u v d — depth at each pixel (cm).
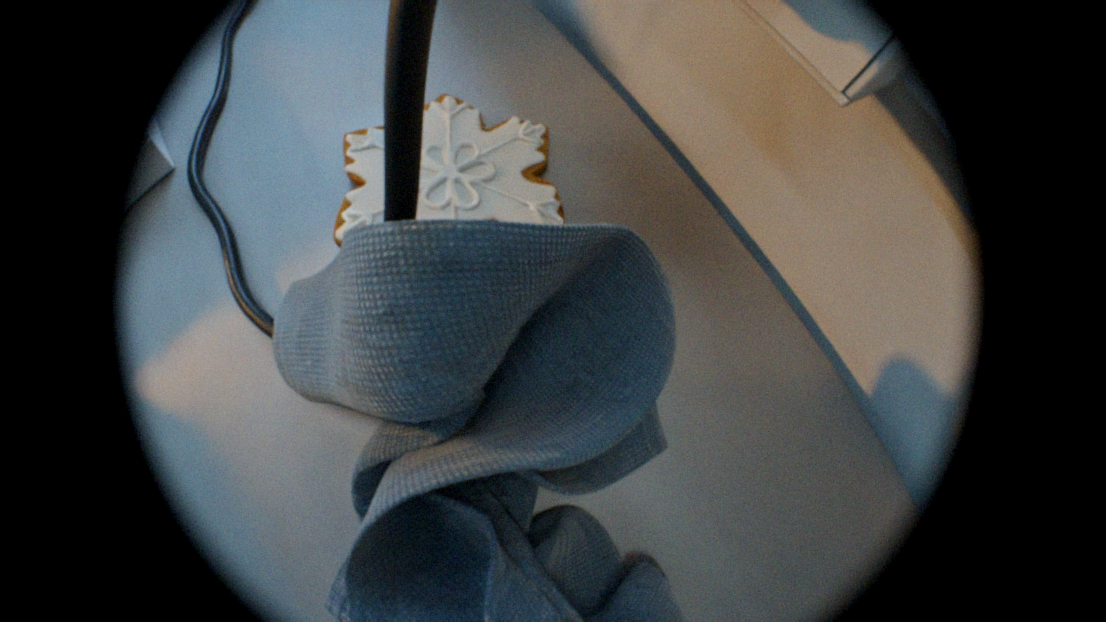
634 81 20.6
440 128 16.5
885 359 15.4
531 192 16.1
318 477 12.0
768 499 14.1
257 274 13.9
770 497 14.1
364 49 18.8
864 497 14.6
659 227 17.6
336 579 10.8
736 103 16.1
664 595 10.6
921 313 13.1
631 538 12.9
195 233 14.0
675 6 16.0
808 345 16.8
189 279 13.4
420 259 6.8
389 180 6.4
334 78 17.8
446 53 19.5
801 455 14.9
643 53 19.0
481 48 20.0
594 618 10.8
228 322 13.1
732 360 15.9
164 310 12.8
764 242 18.5
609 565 12.2
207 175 15.0
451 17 20.6
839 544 13.8
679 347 15.7
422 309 6.9
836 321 16.9
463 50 19.8
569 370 11.6
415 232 6.7
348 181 15.9
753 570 13.0
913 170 11.3
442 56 19.4
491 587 7.8
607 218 17.4
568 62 20.6
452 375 7.4
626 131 19.4
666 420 14.6
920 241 12.1
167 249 13.6
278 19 18.9
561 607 8.8
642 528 13.1
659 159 19.1
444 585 8.6
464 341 7.4
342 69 18.1
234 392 12.4
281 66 17.7
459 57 19.5
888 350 15.1
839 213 14.5
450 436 9.9
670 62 17.9
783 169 15.8
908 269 12.9
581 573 11.8
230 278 13.1
